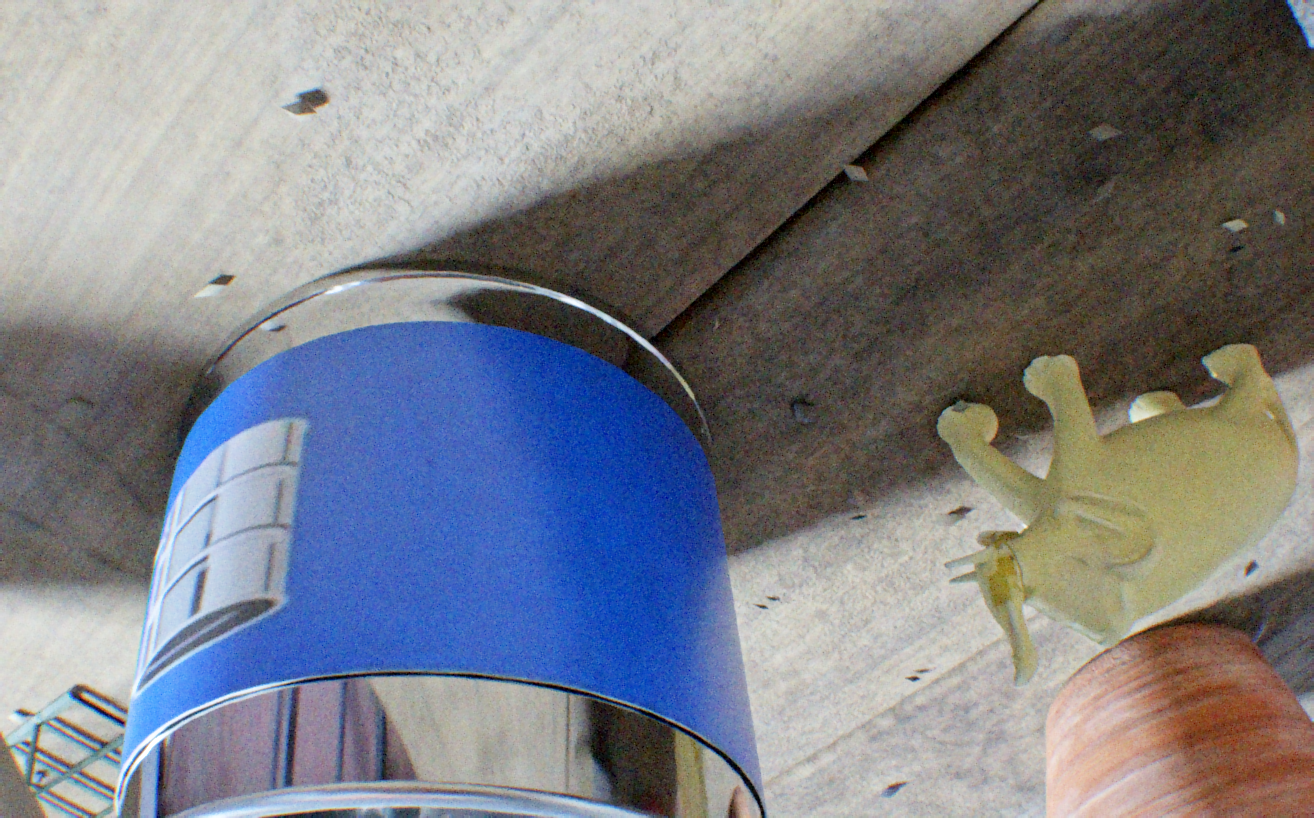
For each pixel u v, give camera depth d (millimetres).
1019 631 202
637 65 190
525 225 208
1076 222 217
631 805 152
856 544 270
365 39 182
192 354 219
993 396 244
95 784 315
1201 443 219
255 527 176
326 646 157
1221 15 190
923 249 219
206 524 183
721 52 190
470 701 153
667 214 209
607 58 189
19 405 223
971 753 336
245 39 180
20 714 291
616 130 198
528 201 205
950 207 213
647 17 185
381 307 205
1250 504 213
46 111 183
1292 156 210
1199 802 256
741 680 195
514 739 151
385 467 178
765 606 279
